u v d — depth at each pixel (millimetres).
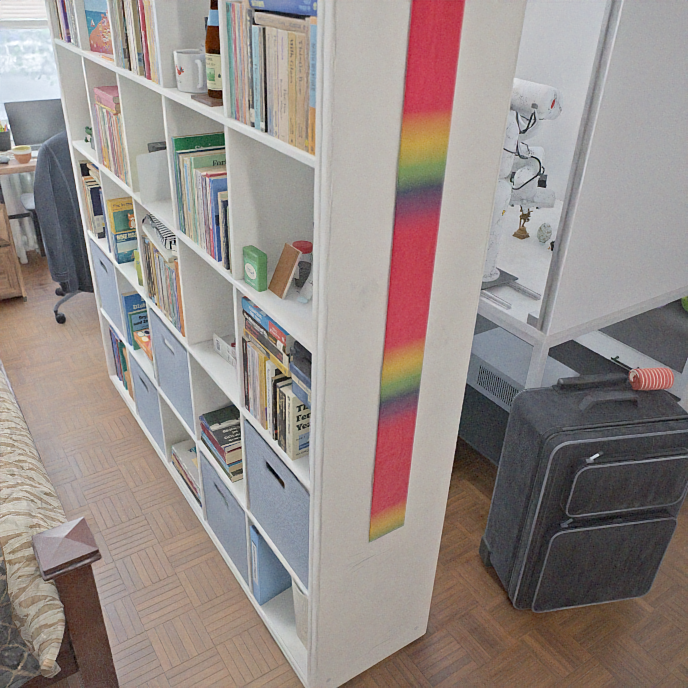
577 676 1858
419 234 1190
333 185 1047
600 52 1526
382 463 1437
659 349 2792
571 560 1843
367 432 1373
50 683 1542
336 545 1493
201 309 1868
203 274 1821
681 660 1913
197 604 2016
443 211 1208
